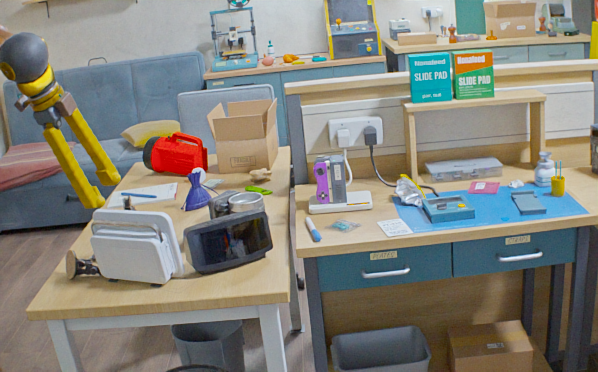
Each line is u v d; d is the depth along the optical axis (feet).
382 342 6.297
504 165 6.118
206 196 6.218
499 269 4.987
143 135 12.790
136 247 4.581
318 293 4.972
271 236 4.987
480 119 6.031
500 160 6.199
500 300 6.669
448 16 14.684
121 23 14.555
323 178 5.380
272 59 13.511
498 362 5.716
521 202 5.124
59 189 12.691
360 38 13.350
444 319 6.717
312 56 14.054
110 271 4.794
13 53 3.591
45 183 12.626
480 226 4.818
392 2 14.568
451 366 6.023
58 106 3.869
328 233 4.995
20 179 12.509
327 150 6.092
